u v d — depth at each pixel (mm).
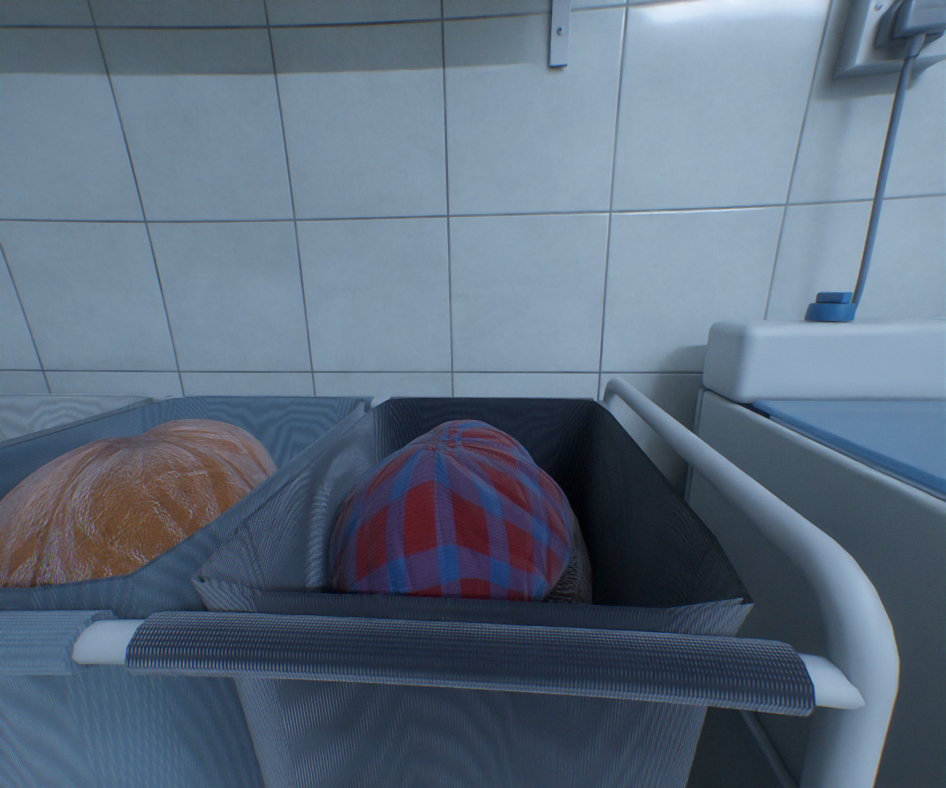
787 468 349
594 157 493
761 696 151
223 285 566
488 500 286
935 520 236
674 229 507
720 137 479
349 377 587
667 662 155
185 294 574
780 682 151
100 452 330
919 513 244
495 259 531
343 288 555
